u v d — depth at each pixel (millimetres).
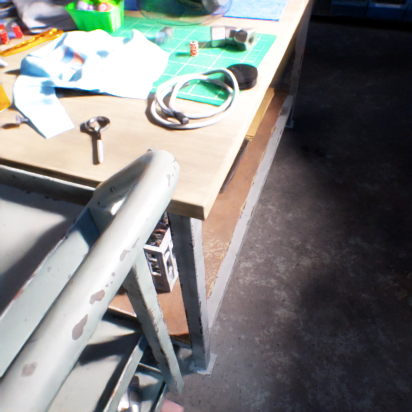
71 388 567
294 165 1662
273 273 1273
